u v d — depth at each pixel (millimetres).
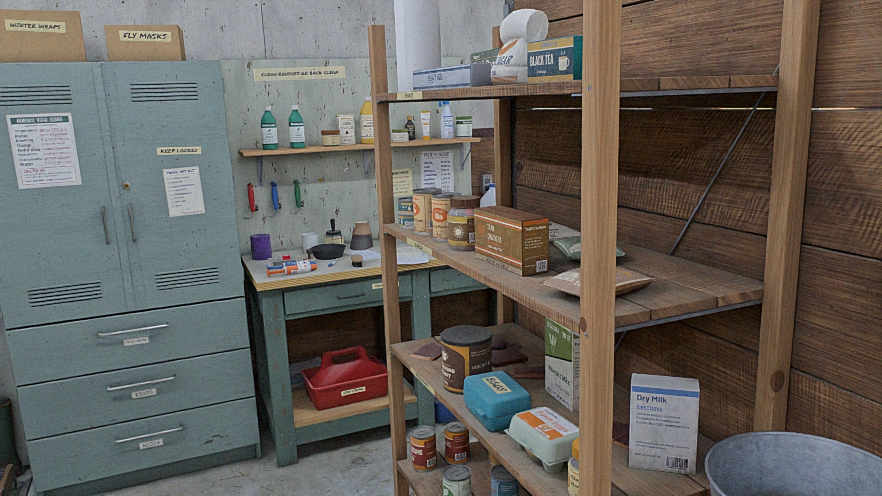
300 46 3318
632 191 1507
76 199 2627
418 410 3303
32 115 2516
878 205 990
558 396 1551
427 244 1595
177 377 2910
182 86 2700
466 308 3975
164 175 2737
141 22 3024
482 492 1859
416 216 1710
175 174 2753
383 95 1738
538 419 1321
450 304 3927
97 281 2710
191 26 3108
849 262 1043
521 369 1720
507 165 1998
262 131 3173
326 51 3373
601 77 897
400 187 3646
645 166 1456
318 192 3472
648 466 1257
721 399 1329
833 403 1098
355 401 3249
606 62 896
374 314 3748
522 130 1927
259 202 3362
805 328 1131
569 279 1124
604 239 950
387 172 1852
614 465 1277
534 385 1642
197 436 2994
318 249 3307
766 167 1165
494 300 3945
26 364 2667
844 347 1068
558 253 1457
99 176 2644
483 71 1373
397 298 1936
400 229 1793
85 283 2694
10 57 2543
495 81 1262
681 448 1230
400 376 1988
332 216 3525
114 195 2674
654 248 1462
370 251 3346
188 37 3112
